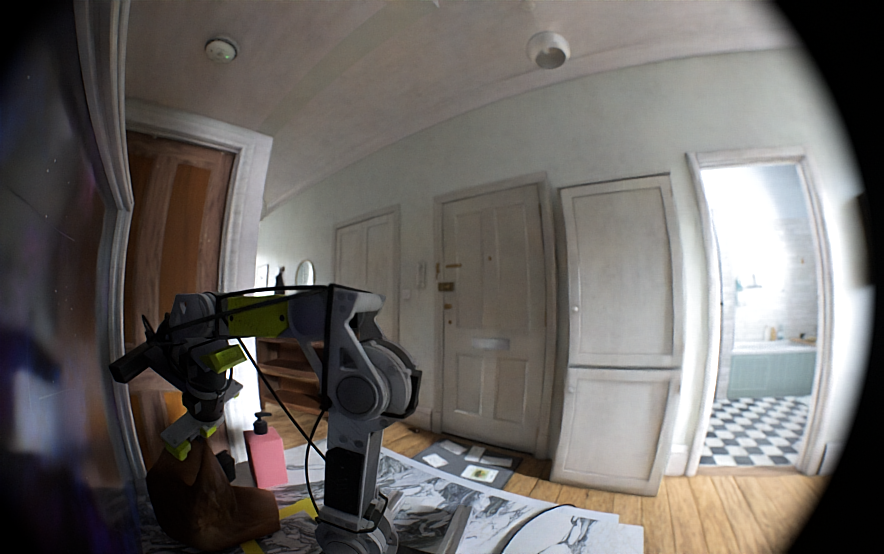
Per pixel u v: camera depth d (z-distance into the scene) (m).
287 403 2.402
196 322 0.152
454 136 2.285
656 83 1.143
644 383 1.071
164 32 0.496
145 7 0.368
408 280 2.548
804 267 1.284
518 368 1.849
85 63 0.079
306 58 0.824
